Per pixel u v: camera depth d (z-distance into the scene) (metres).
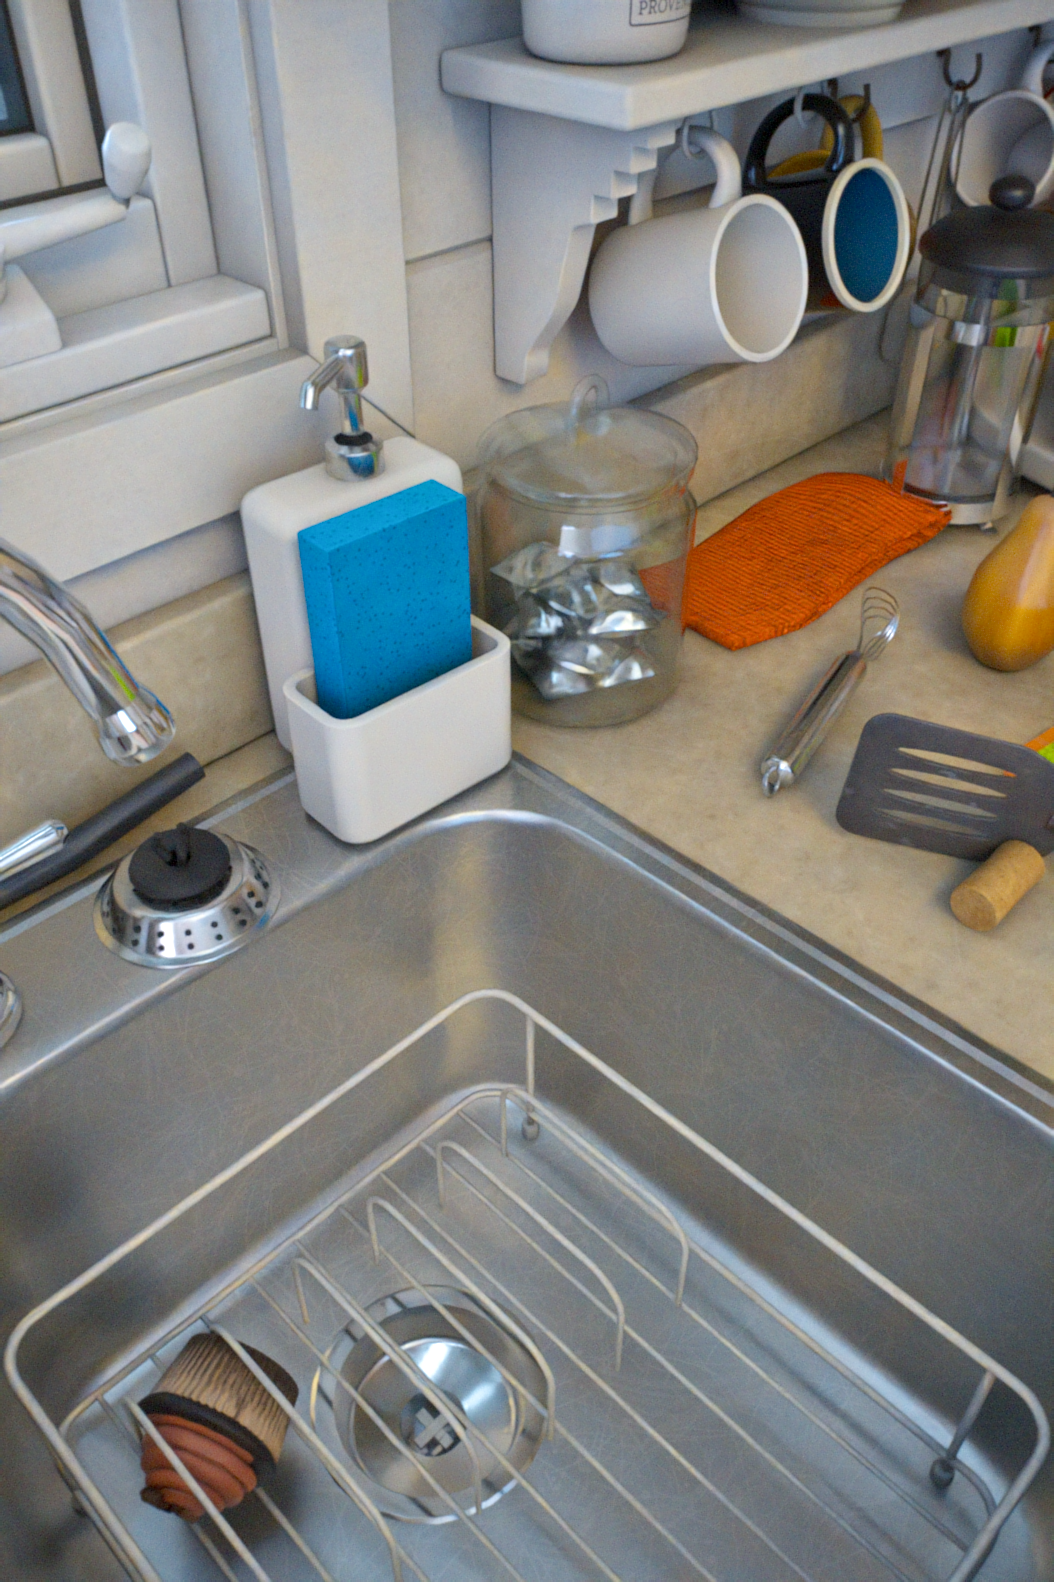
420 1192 0.688
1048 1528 0.547
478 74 0.580
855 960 0.556
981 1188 0.524
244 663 0.654
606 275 0.681
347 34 0.537
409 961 0.664
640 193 0.676
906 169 0.913
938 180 0.874
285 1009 0.610
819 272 0.694
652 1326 0.630
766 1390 0.604
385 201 0.589
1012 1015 0.536
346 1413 0.617
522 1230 0.647
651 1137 0.683
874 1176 0.568
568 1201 0.683
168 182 0.572
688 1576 0.544
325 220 0.571
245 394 0.583
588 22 0.544
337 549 0.533
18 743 0.580
